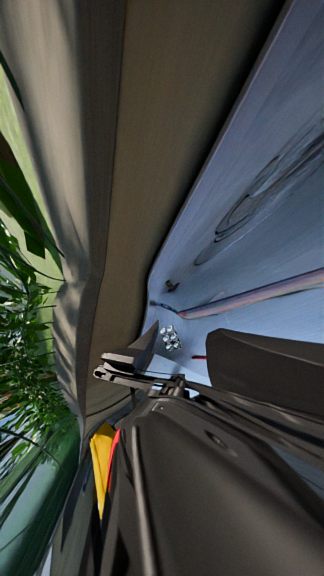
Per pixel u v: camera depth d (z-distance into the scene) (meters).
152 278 0.282
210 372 0.079
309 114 0.228
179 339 0.360
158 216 0.238
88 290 0.209
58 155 0.157
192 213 0.256
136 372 0.099
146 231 0.229
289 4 0.208
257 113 0.249
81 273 0.182
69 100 0.135
